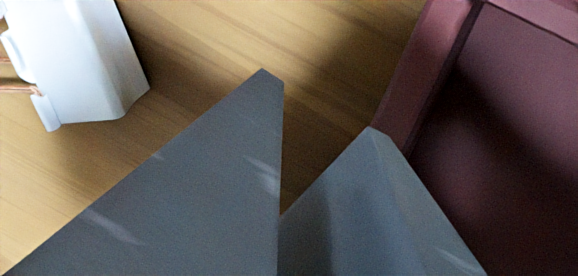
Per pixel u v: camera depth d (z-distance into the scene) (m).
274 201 0.060
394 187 0.069
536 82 0.223
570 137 0.227
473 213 0.244
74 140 0.280
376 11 0.233
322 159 0.257
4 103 0.281
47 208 0.295
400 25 0.233
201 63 0.255
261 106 0.067
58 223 0.296
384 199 0.069
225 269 0.053
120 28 0.253
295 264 0.075
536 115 0.227
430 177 0.243
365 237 0.069
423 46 0.185
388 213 0.068
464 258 0.067
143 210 0.052
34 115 0.280
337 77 0.244
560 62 0.219
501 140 0.232
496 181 0.238
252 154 0.062
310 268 0.073
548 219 0.238
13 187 0.295
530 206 0.238
